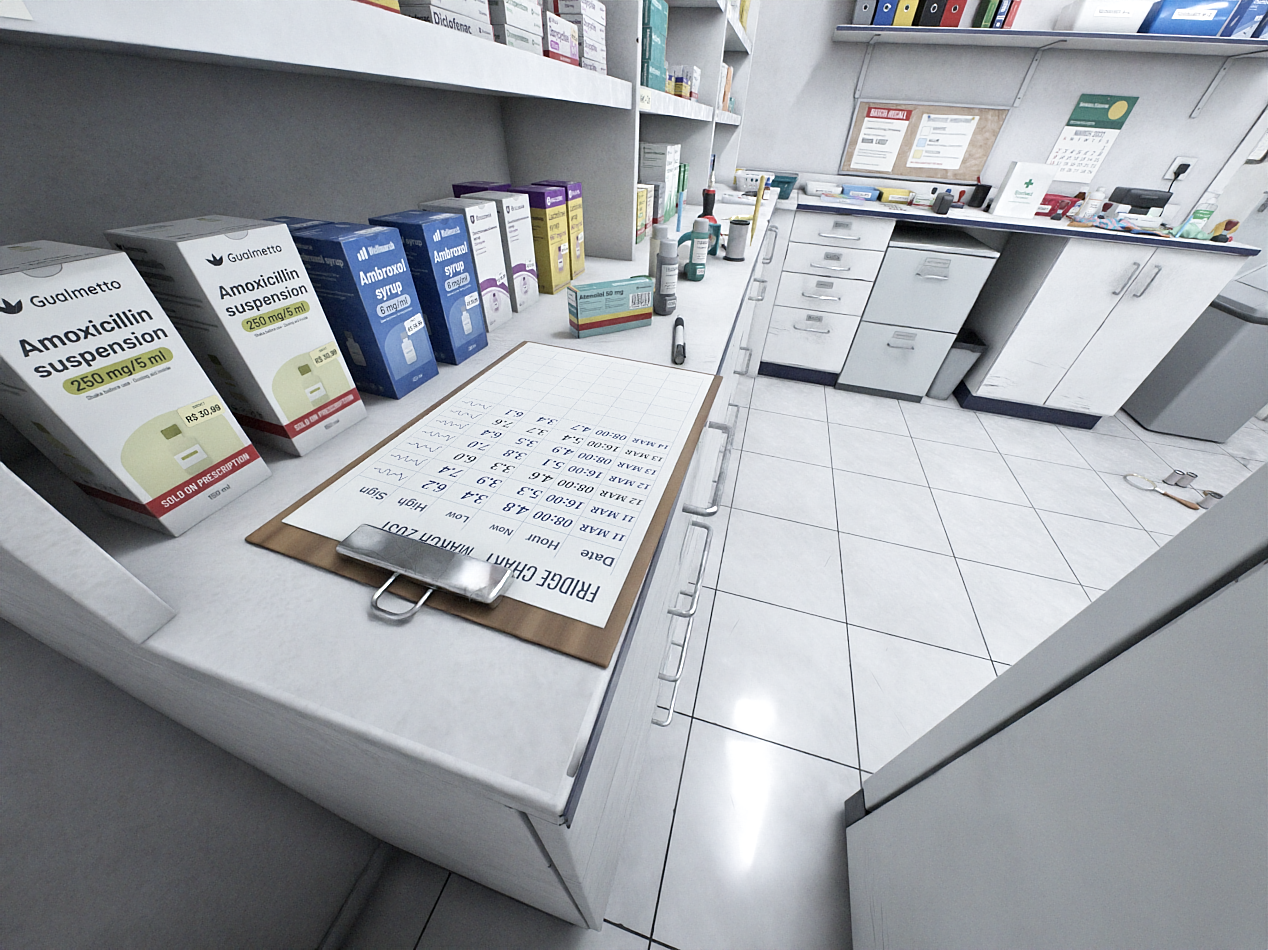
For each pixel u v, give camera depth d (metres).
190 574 0.227
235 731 0.311
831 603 1.353
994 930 0.471
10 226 0.267
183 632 0.202
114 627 0.186
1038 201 1.876
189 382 0.235
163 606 0.201
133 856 0.415
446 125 0.589
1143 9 1.573
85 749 0.364
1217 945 0.288
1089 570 1.502
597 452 0.320
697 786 0.961
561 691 0.189
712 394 0.398
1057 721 0.454
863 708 1.108
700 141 1.269
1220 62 1.728
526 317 0.539
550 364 0.431
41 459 0.293
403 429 0.334
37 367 0.182
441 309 0.392
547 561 0.240
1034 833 0.451
